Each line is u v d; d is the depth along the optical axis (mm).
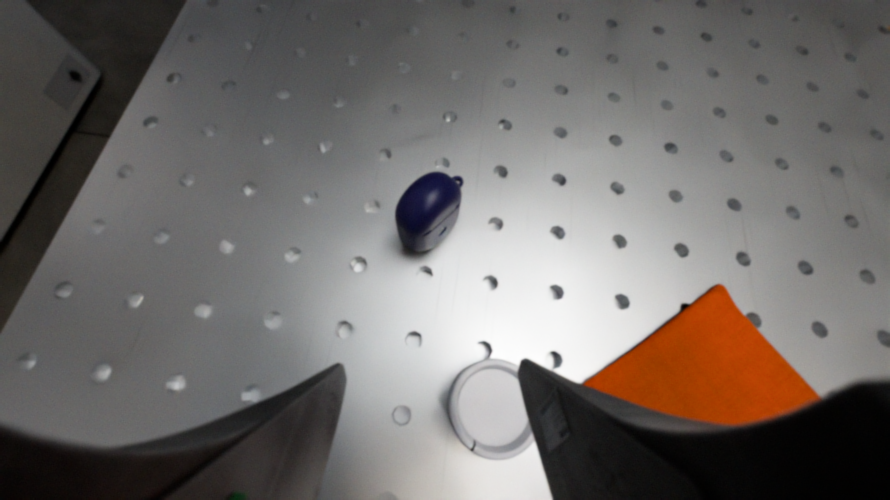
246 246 263
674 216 289
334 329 246
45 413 220
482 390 222
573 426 92
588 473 85
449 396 220
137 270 253
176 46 325
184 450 54
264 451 76
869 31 376
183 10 341
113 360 232
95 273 251
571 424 93
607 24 369
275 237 267
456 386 214
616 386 238
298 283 256
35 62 959
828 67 355
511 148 304
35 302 243
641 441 64
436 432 227
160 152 287
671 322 252
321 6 351
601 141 311
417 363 241
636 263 273
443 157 298
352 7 353
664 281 269
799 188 304
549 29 355
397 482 217
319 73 322
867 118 335
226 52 325
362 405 230
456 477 219
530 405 127
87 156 1081
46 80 990
